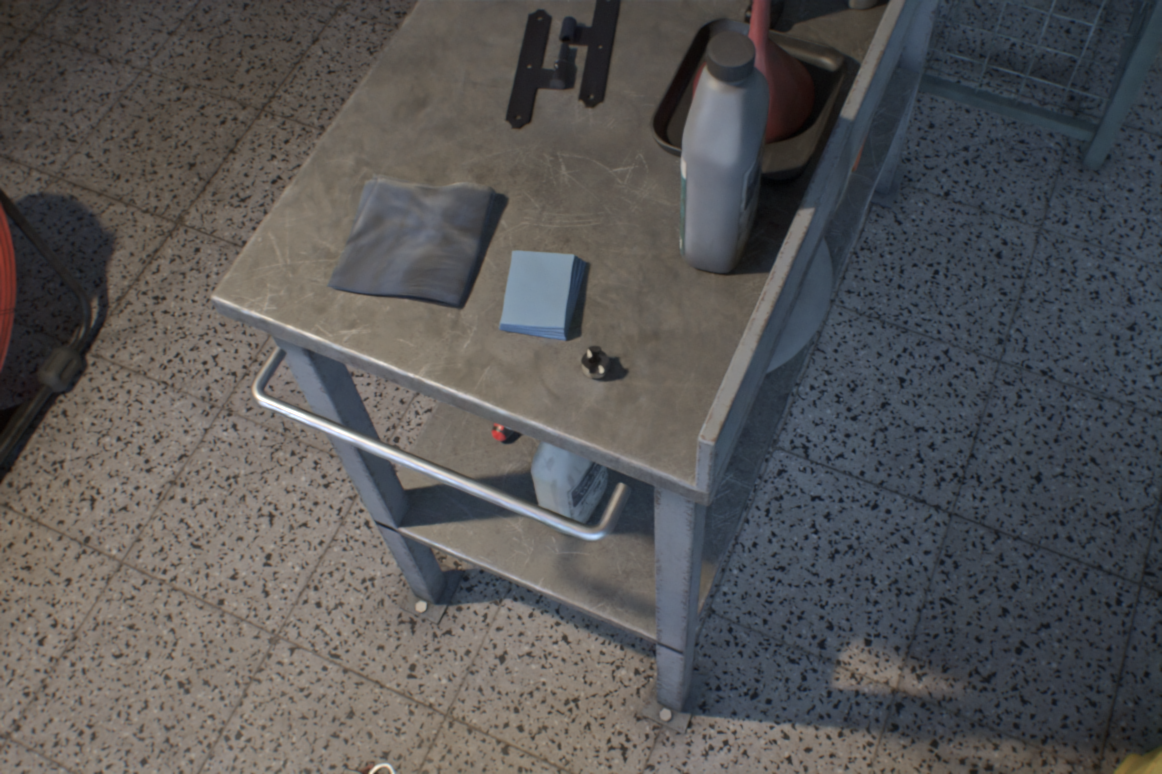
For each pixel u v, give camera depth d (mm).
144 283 2133
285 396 2004
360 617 1806
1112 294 2042
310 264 1084
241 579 1844
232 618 1813
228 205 2214
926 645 1752
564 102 1170
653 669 1750
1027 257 2087
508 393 1009
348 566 1848
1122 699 1701
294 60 2394
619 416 994
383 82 1193
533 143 1145
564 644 1773
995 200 2151
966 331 2016
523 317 1026
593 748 1696
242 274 1081
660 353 1023
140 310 2104
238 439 1967
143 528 1893
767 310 934
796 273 999
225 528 1888
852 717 1704
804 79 1133
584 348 1028
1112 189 2154
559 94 1175
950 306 2042
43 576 1858
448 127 1159
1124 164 2182
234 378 2026
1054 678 1720
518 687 1744
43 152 2300
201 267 2145
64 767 1709
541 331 1028
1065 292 2048
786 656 1752
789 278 963
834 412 1949
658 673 1576
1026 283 2060
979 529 1839
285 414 1071
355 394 1275
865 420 1940
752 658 1752
